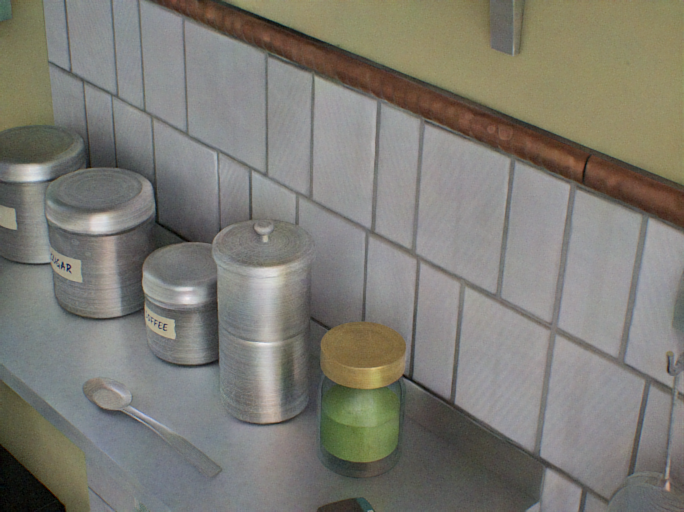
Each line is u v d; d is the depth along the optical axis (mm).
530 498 812
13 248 1055
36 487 1492
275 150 905
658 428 713
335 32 824
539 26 693
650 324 693
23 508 1459
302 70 852
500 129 725
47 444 1446
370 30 798
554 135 708
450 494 814
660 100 648
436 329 834
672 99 642
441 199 788
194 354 928
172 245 949
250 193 951
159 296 908
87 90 1086
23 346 953
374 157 827
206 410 887
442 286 815
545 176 716
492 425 824
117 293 979
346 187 857
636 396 719
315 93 849
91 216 940
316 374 930
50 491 1486
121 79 1036
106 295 977
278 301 823
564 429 773
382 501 806
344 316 909
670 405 701
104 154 1101
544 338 760
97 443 852
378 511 798
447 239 796
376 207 841
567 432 772
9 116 1237
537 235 736
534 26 695
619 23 652
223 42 910
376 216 844
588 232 706
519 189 735
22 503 1466
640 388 715
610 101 673
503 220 754
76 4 1053
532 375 779
